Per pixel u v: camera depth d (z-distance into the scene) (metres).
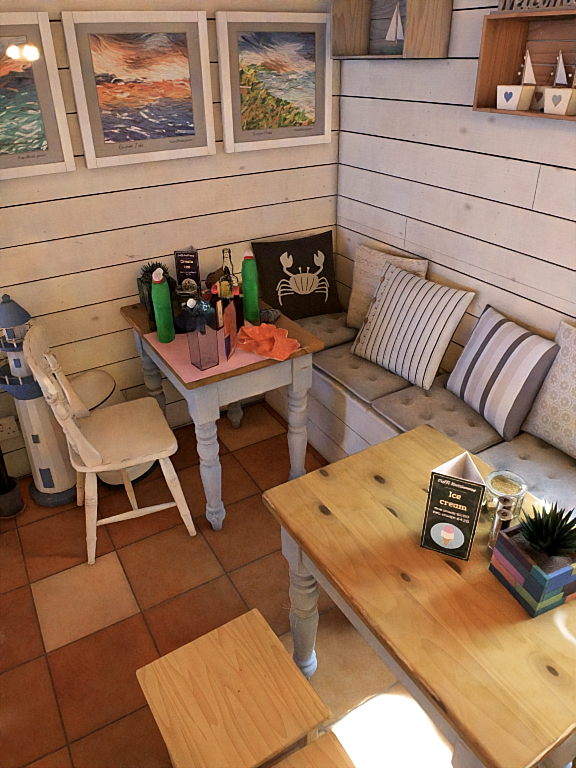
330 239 2.713
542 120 1.697
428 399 2.107
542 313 1.900
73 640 1.827
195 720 1.166
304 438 2.252
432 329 2.140
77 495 2.359
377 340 2.291
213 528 2.254
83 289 2.318
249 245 2.626
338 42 2.168
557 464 1.758
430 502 1.107
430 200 2.213
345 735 1.550
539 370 1.801
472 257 2.106
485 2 1.745
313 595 1.457
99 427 2.121
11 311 2.029
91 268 2.296
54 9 1.834
